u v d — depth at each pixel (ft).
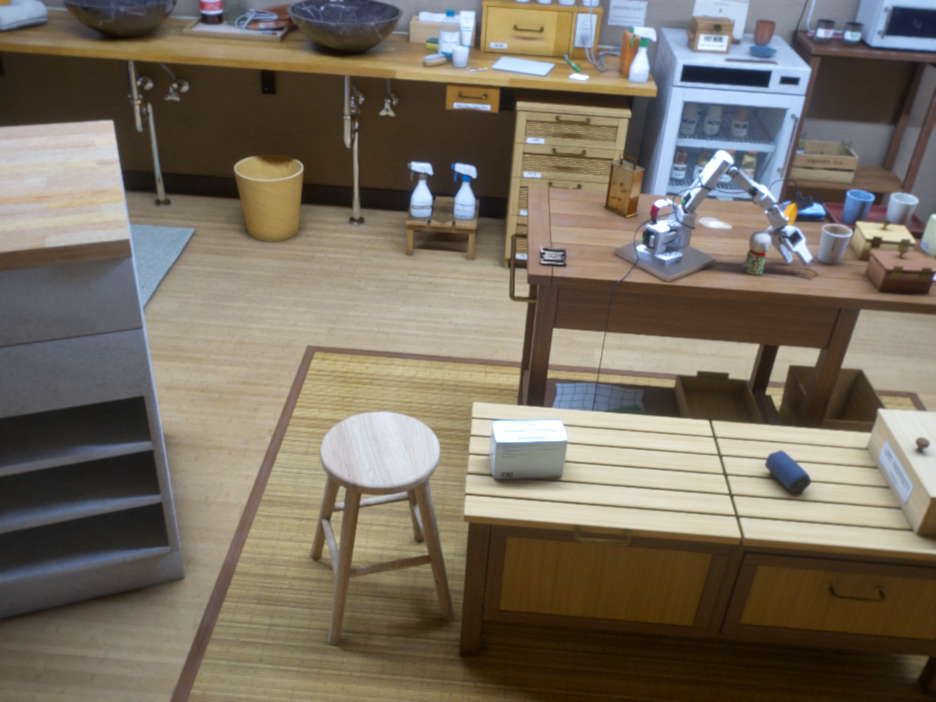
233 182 13.140
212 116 12.651
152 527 6.924
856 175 12.022
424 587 7.145
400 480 6.083
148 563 6.893
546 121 10.678
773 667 6.671
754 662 6.703
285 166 12.278
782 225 6.621
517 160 10.938
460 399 9.299
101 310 5.509
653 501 6.036
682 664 6.651
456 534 7.658
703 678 6.557
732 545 5.874
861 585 5.987
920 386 9.954
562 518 5.852
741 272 6.774
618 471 6.278
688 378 8.374
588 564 6.039
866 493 6.219
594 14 10.966
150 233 12.041
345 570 6.388
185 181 13.179
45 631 6.603
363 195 13.124
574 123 10.533
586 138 10.758
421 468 6.200
